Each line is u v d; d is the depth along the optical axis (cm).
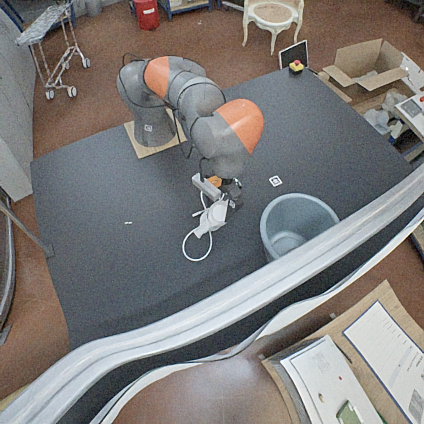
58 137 256.9
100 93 294.0
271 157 150.8
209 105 77.2
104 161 149.5
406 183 22.1
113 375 86.9
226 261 117.6
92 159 150.3
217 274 114.4
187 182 141.3
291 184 140.4
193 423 128.8
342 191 137.8
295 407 82.6
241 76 309.8
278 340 157.2
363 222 20.7
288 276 18.0
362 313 105.0
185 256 118.9
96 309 103.6
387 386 89.4
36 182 140.9
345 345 96.3
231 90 184.4
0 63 197.7
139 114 138.6
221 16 394.4
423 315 157.2
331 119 167.9
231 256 118.9
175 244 122.1
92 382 14.1
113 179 142.6
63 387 13.8
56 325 154.4
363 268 27.6
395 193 21.6
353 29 380.5
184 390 135.2
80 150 154.2
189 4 383.6
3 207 83.3
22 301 163.1
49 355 146.3
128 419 131.0
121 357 14.3
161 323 16.2
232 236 124.2
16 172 193.9
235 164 71.0
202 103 75.3
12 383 143.7
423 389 90.7
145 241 122.9
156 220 129.0
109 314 103.0
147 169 146.3
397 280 174.0
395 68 250.6
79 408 84.2
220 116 65.9
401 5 490.6
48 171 145.4
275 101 177.7
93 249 120.2
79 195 136.8
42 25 227.8
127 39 359.9
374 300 108.3
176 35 363.0
